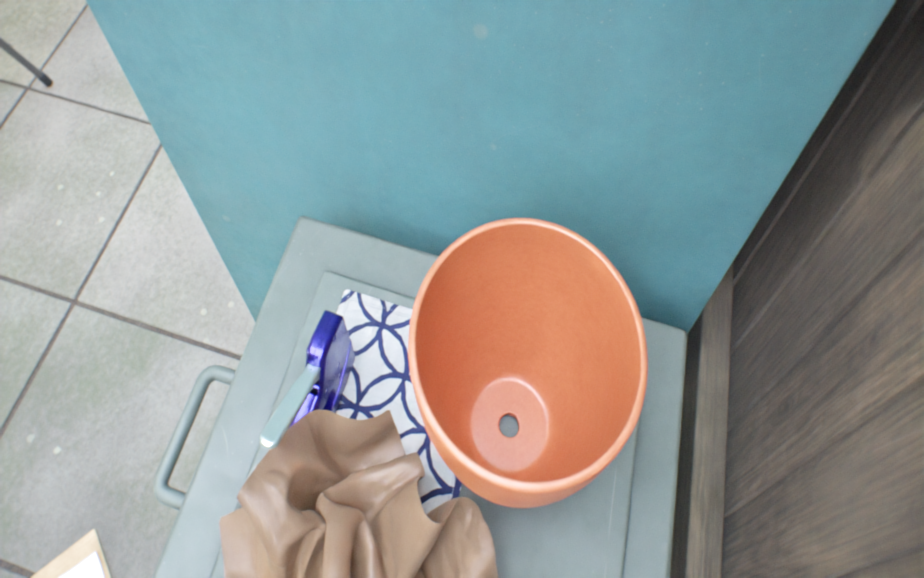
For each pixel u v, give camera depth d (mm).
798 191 732
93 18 1763
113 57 1698
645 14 485
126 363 1316
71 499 1195
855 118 620
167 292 1390
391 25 569
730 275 898
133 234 1455
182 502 618
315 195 820
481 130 636
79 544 1156
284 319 703
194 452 1236
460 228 778
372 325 686
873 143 568
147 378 1302
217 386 1296
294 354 672
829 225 627
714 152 567
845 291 566
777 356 690
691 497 762
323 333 581
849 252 576
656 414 659
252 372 675
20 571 1144
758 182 578
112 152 1558
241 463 632
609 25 502
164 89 745
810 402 595
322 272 729
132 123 1599
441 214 768
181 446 652
